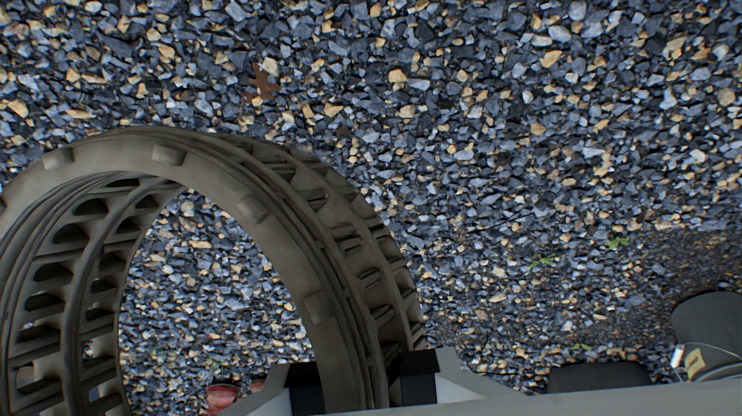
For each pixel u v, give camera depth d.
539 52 1.209
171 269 1.687
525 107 1.313
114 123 1.320
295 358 2.047
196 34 1.173
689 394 0.117
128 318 1.864
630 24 1.171
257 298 1.808
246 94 1.270
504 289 1.795
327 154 1.382
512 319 1.895
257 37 1.180
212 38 1.180
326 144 1.381
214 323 1.884
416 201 1.509
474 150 1.396
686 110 1.329
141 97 1.276
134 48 1.183
